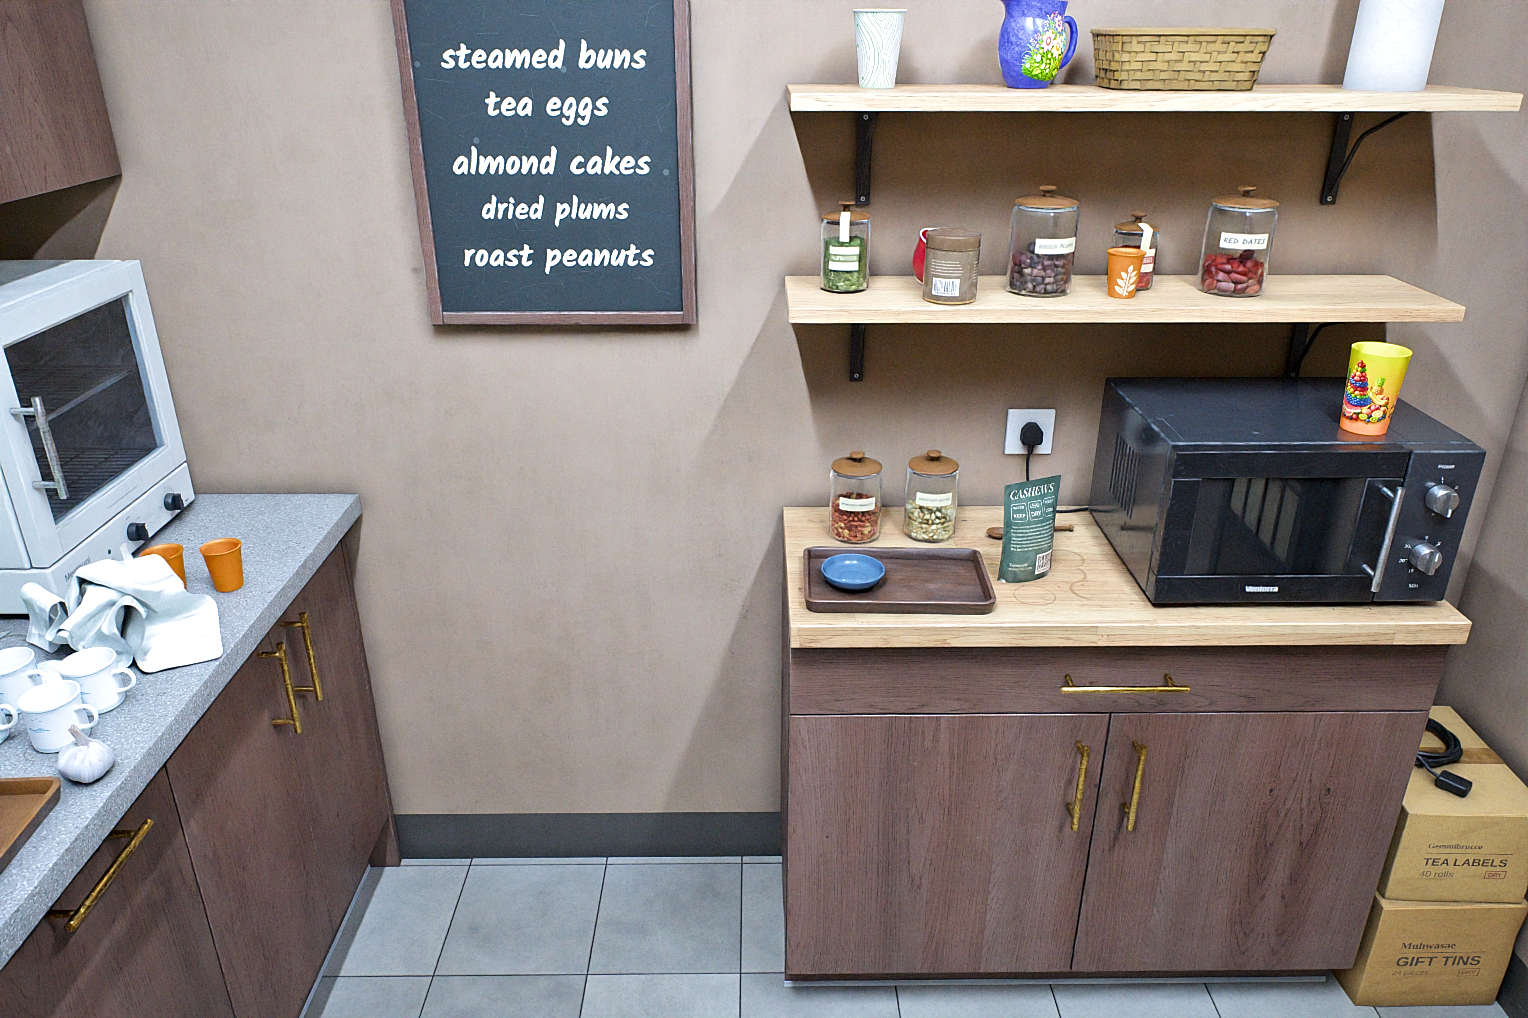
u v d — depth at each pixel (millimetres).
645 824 2362
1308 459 1584
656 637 2169
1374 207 1838
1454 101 1545
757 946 2170
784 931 2057
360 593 2120
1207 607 1698
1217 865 1887
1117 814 1838
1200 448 1589
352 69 1730
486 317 1865
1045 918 1932
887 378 1952
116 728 1356
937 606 1667
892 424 1989
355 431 1982
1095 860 1879
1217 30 1531
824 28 1714
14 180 1522
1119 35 1549
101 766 1251
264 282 1868
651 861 2387
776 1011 2028
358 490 2030
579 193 1790
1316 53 1738
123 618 1568
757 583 2121
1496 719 2048
